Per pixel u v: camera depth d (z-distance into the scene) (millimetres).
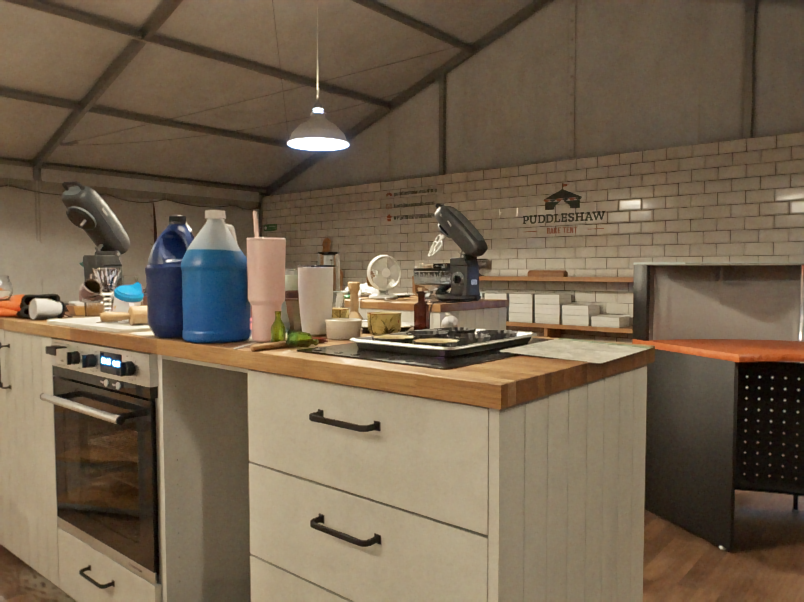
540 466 1065
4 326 2224
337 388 1185
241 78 6221
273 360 1279
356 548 1171
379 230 7470
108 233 2760
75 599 1976
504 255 6405
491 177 6465
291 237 8482
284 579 1309
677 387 2704
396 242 7315
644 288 2878
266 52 5915
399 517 1100
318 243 8149
